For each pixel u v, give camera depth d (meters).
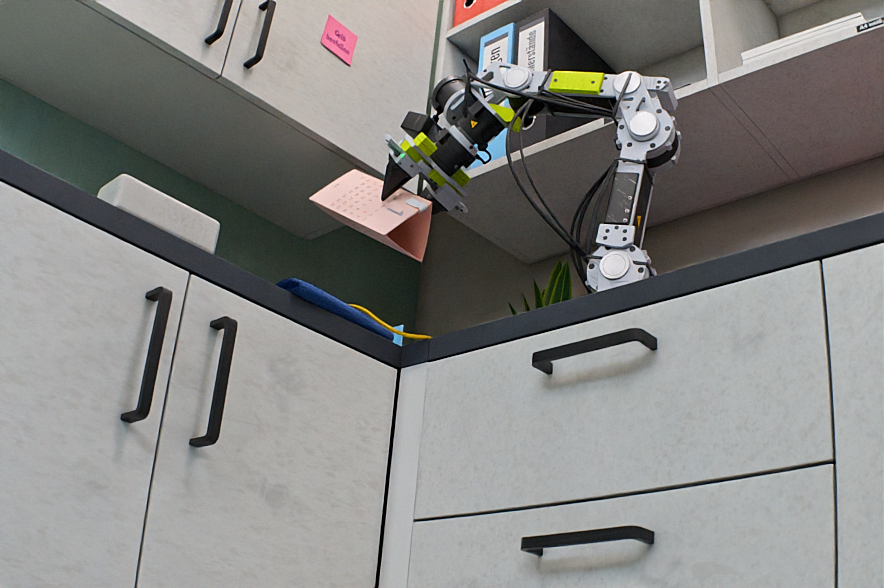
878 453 0.758
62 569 0.819
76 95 1.571
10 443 0.811
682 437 0.904
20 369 0.835
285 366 1.080
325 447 1.097
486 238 2.139
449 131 1.532
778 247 0.903
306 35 1.678
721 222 1.722
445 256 2.211
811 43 1.318
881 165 1.522
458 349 1.157
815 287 0.859
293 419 1.072
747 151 1.570
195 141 1.689
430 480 1.110
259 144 1.686
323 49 1.704
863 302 0.818
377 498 1.139
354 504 1.110
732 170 1.628
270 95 1.582
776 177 1.630
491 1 1.903
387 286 2.158
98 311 0.914
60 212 0.902
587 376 1.010
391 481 1.156
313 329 1.128
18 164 0.874
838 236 0.859
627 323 0.999
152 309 0.963
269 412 1.048
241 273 1.061
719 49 1.461
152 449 0.926
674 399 0.926
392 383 1.202
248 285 1.065
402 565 1.093
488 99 1.582
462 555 1.036
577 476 0.972
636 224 1.348
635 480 0.923
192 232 1.136
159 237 0.988
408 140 1.516
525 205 1.806
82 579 0.832
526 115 1.531
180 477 0.943
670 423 0.919
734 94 1.435
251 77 1.558
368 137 1.743
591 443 0.975
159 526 0.911
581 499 0.961
